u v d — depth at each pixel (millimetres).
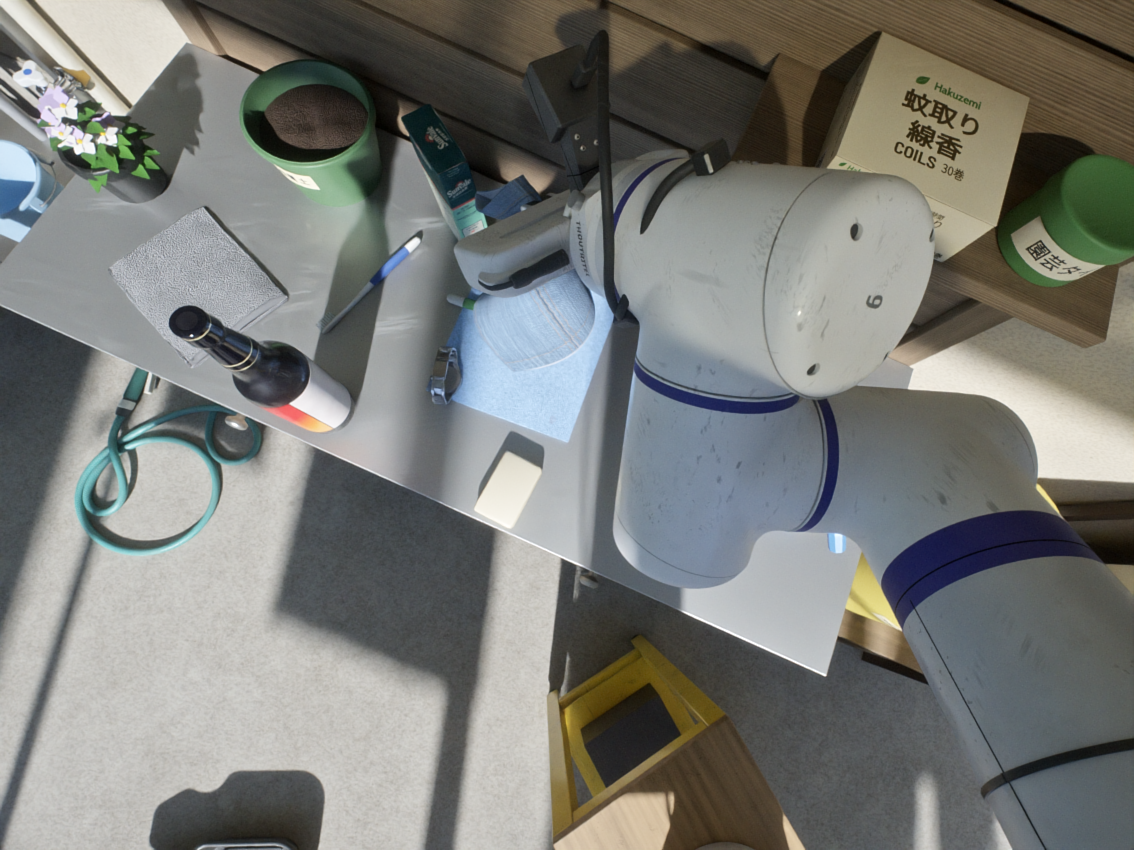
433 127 580
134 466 1376
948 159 381
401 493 1429
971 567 246
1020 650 217
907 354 750
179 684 1275
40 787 1202
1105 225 373
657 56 506
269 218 722
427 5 561
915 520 276
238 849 1209
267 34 715
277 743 1268
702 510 298
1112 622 211
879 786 1385
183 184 721
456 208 630
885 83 391
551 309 576
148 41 909
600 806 703
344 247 724
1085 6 349
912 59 400
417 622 1361
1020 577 232
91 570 1311
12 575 1292
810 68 454
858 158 373
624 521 337
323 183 676
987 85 401
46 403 1389
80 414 1391
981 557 245
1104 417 780
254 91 651
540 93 322
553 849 1277
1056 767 193
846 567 694
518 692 1348
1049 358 715
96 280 679
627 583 661
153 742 1243
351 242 727
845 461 294
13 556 1301
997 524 252
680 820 702
